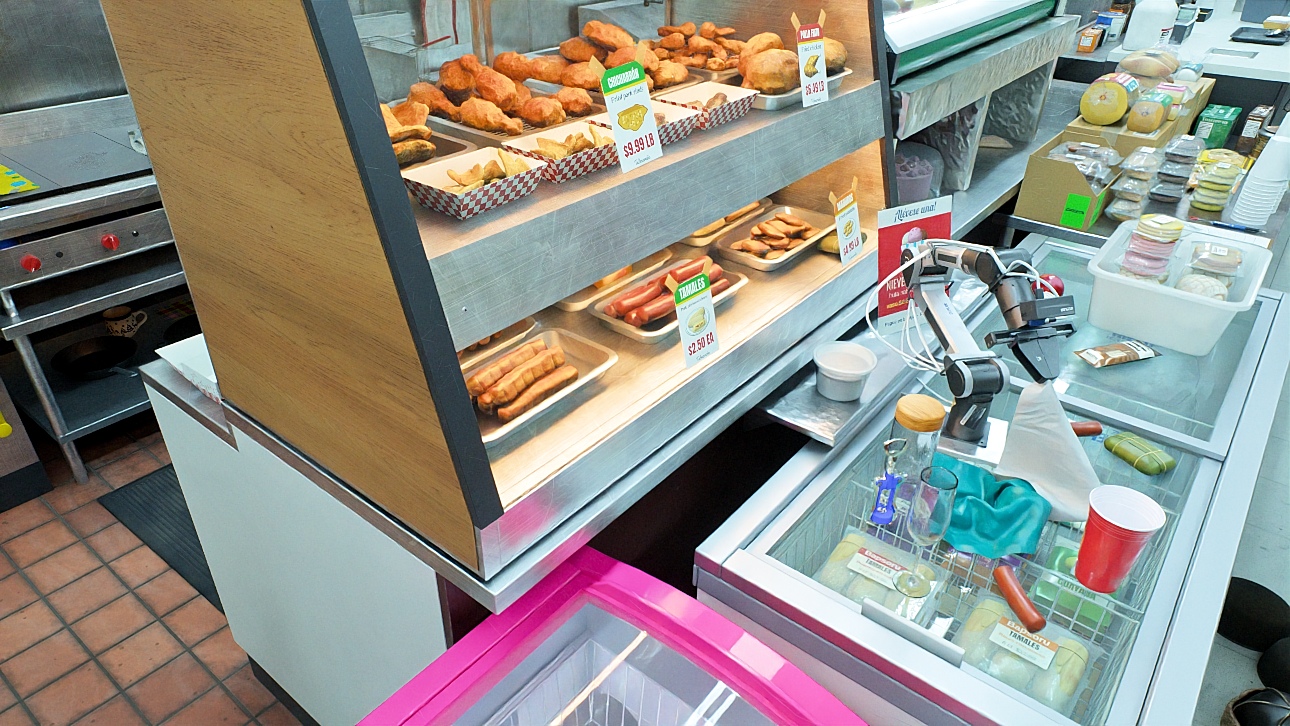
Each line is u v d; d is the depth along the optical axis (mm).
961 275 2124
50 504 2649
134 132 2915
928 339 1837
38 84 2893
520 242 1047
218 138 1059
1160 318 1899
